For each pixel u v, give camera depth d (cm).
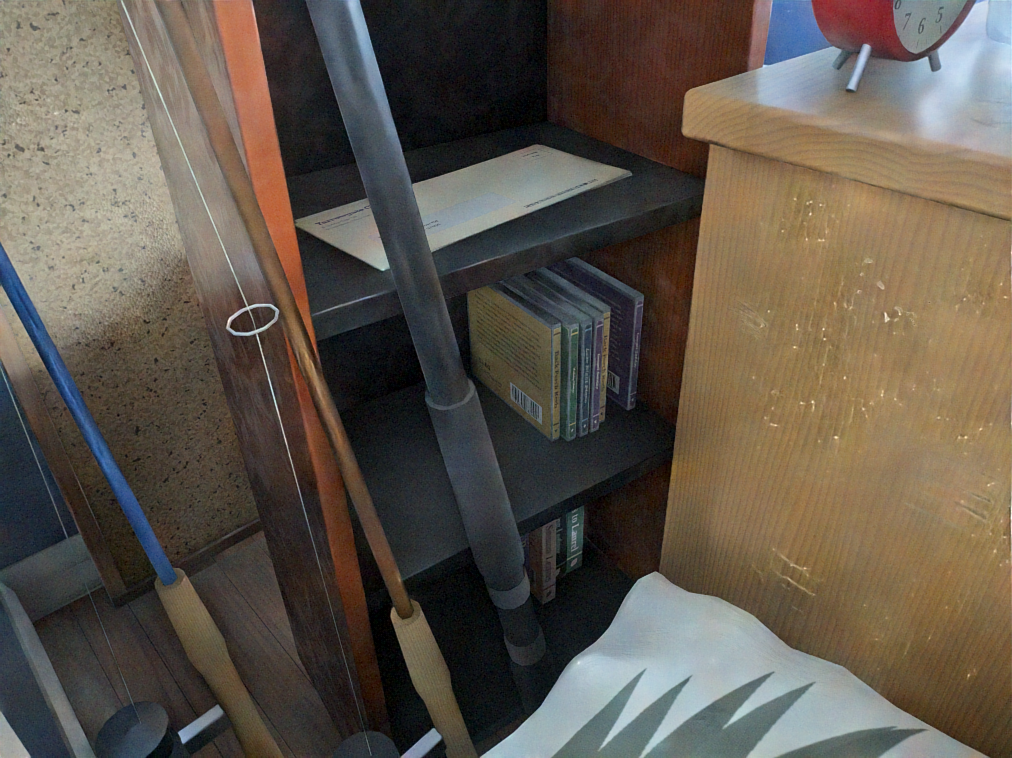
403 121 67.3
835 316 44.9
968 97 41.9
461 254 50.8
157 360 89.7
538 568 86.2
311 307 45.3
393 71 64.7
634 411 76.4
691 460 58.8
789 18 117.5
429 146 69.8
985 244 37.3
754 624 46.4
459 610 88.2
